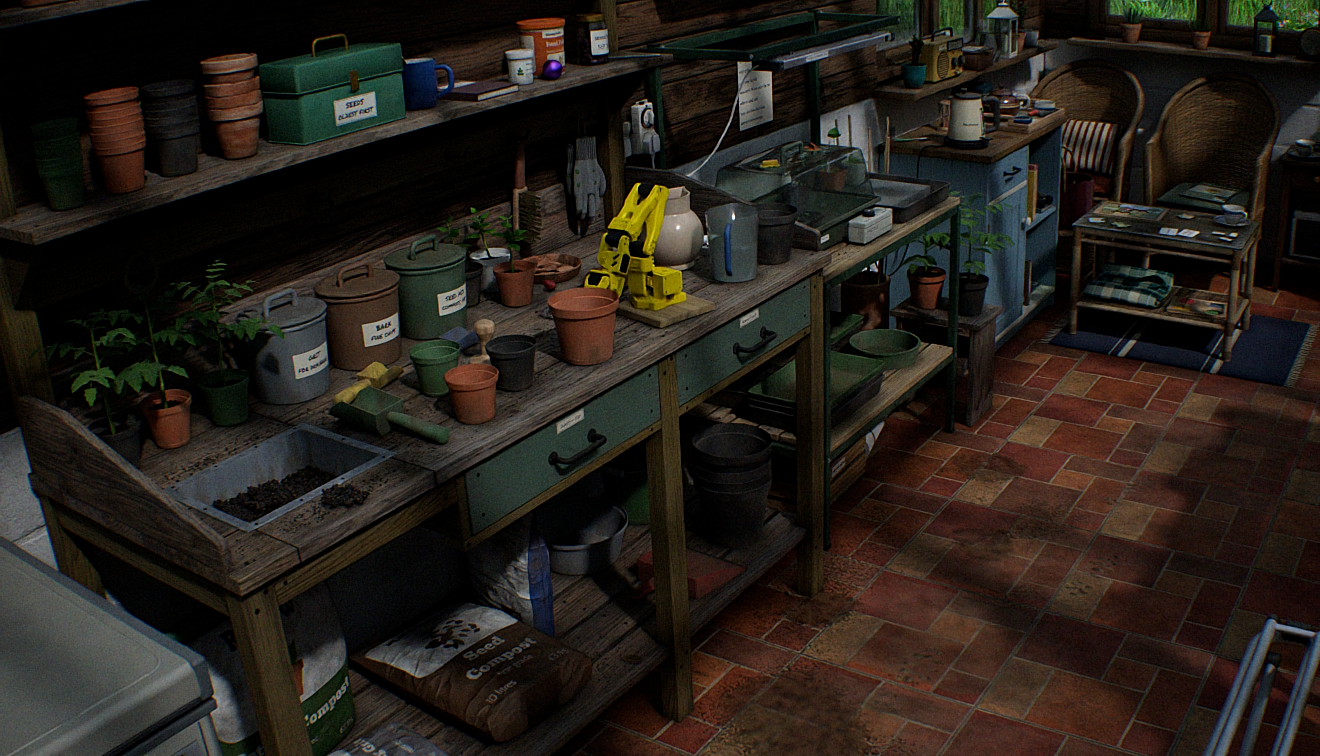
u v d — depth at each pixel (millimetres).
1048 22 5792
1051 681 2802
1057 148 4937
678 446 2544
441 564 2929
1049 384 4412
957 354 4152
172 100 1941
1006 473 3789
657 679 2903
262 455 2033
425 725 2443
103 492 1799
